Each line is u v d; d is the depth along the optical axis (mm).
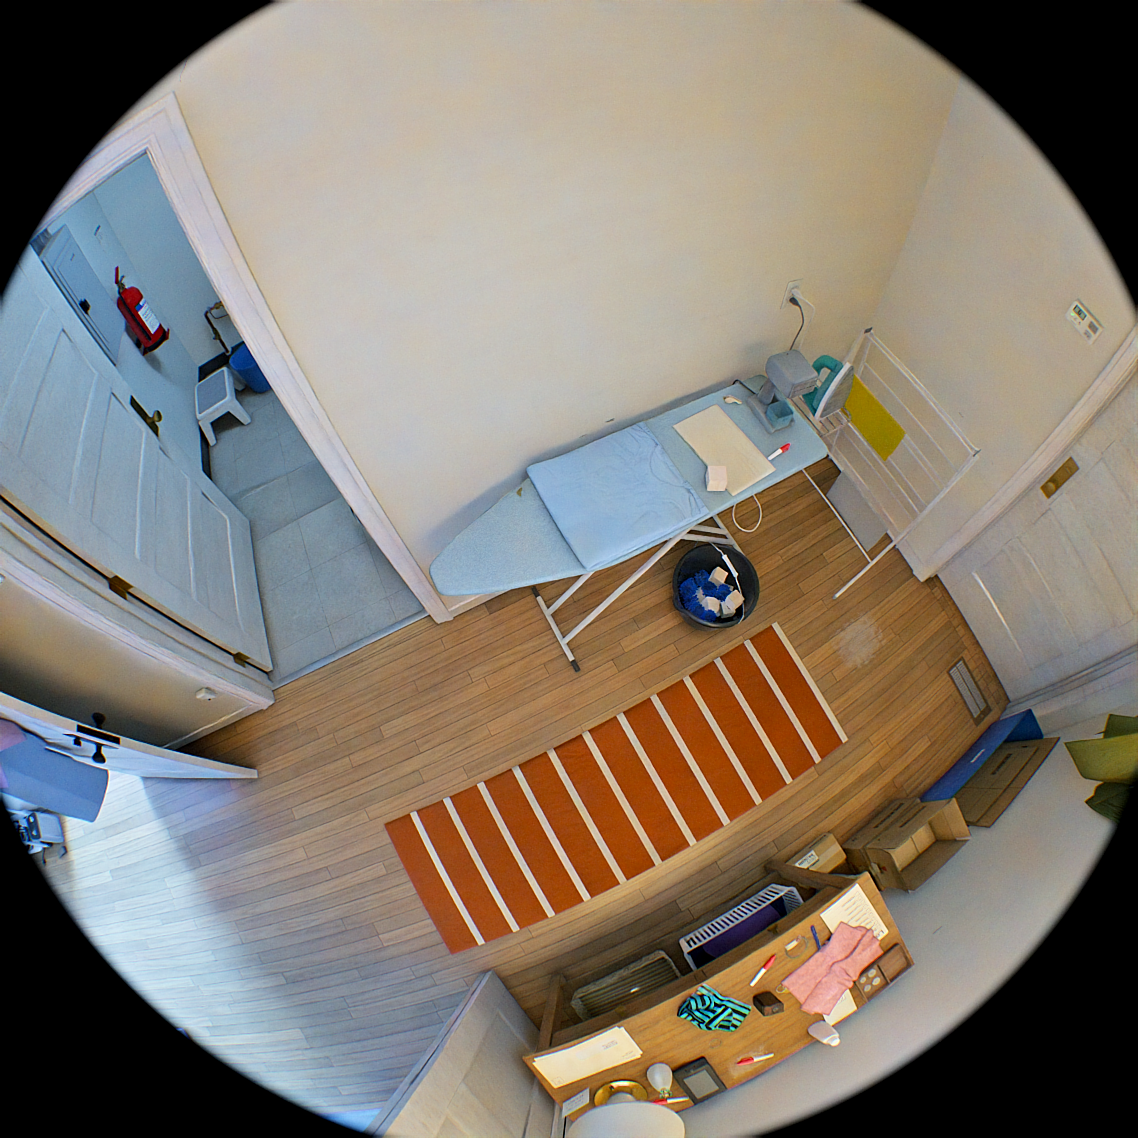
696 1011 924
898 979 932
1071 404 1137
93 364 1272
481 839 1875
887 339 1850
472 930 1706
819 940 1008
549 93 707
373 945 1665
